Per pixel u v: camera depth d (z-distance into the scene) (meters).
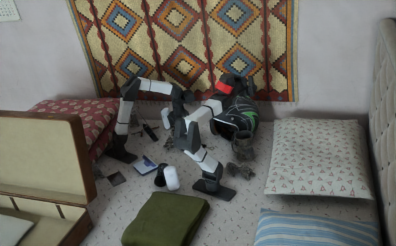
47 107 2.312
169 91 2.008
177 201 1.611
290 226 1.331
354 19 1.833
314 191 1.558
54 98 2.624
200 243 1.483
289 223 1.347
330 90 2.060
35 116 1.528
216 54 2.117
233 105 1.906
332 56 1.958
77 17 2.225
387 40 1.569
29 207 1.741
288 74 2.069
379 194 1.660
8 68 2.588
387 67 1.472
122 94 1.941
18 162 1.745
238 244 1.454
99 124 2.054
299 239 1.275
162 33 2.136
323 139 1.796
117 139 2.001
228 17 1.986
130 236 1.478
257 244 1.337
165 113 2.211
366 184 1.516
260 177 1.770
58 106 2.297
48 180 1.719
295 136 1.838
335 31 1.887
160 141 2.166
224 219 1.577
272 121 2.261
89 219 1.605
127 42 2.226
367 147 1.910
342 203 1.563
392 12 1.772
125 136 2.013
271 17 1.927
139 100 2.439
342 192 1.525
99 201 1.788
